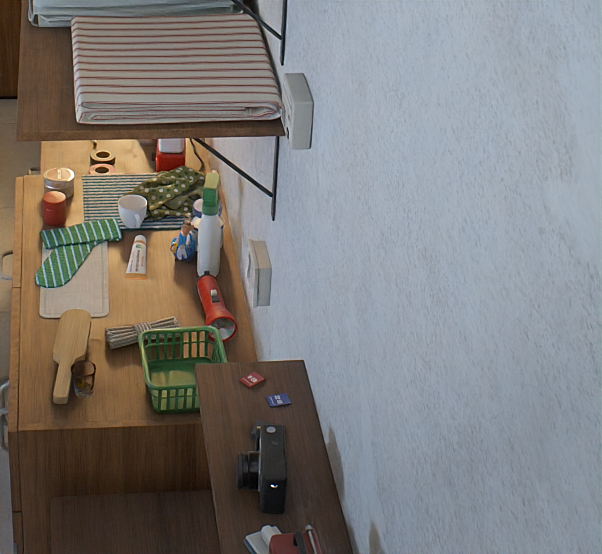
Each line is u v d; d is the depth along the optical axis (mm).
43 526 2661
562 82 1077
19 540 2669
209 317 2819
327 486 1989
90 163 3597
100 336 2829
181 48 2545
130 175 3390
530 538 1153
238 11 2743
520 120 1177
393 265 1633
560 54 1080
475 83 1304
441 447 1429
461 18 1347
